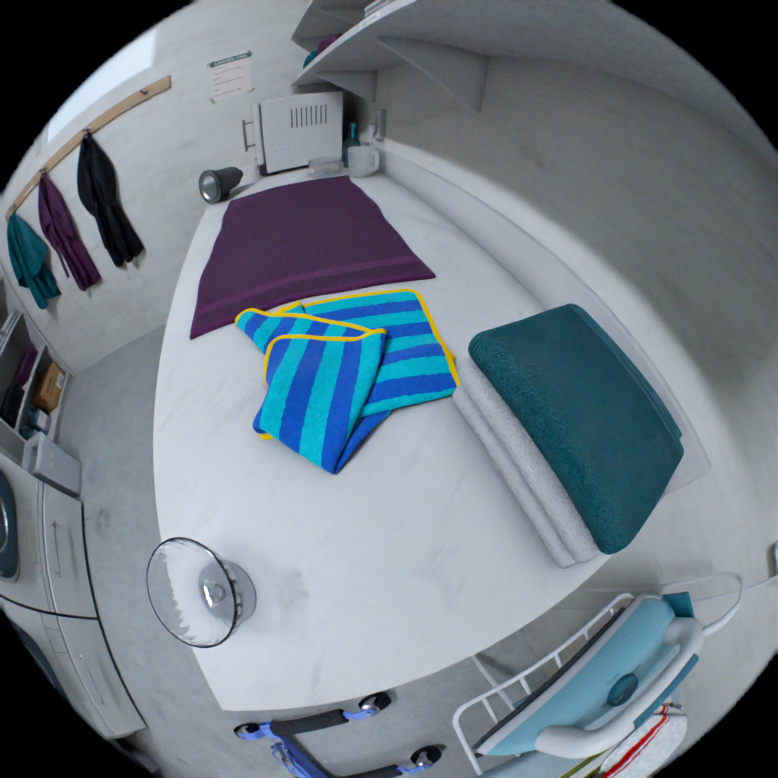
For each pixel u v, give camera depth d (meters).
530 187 0.374
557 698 0.155
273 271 0.450
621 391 0.239
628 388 0.242
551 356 0.250
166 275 1.326
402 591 0.233
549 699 0.161
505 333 0.257
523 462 0.245
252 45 0.406
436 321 0.409
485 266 0.502
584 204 0.299
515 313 0.436
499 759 0.459
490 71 0.261
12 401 0.499
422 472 0.296
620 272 0.298
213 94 0.579
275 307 0.407
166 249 1.193
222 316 0.387
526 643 0.832
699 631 0.103
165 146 0.680
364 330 0.386
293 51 0.543
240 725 0.478
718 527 0.196
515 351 0.246
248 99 0.712
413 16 0.101
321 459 0.282
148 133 0.542
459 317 0.418
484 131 0.382
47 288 0.663
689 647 0.095
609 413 0.223
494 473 0.300
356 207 0.606
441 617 0.220
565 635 0.600
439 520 0.271
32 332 0.718
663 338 0.267
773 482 0.110
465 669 0.779
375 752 0.513
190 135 0.719
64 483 0.754
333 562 0.242
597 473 0.190
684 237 0.180
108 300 1.145
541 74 0.194
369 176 0.786
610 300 0.335
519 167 0.369
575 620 0.552
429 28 0.138
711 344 0.196
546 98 0.226
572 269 0.380
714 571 0.186
